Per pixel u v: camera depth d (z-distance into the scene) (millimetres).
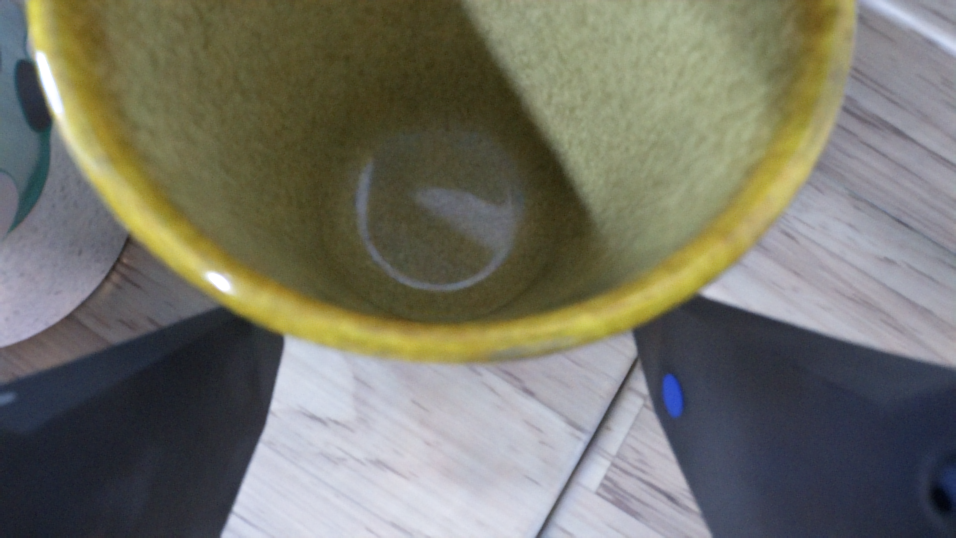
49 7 61
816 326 173
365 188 165
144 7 79
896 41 128
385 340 57
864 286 175
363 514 158
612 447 164
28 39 121
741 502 79
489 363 58
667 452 164
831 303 174
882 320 174
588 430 165
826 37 66
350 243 161
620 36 114
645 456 164
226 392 88
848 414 60
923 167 155
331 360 164
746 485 77
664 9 101
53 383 66
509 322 59
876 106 146
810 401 65
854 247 177
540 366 167
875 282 176
